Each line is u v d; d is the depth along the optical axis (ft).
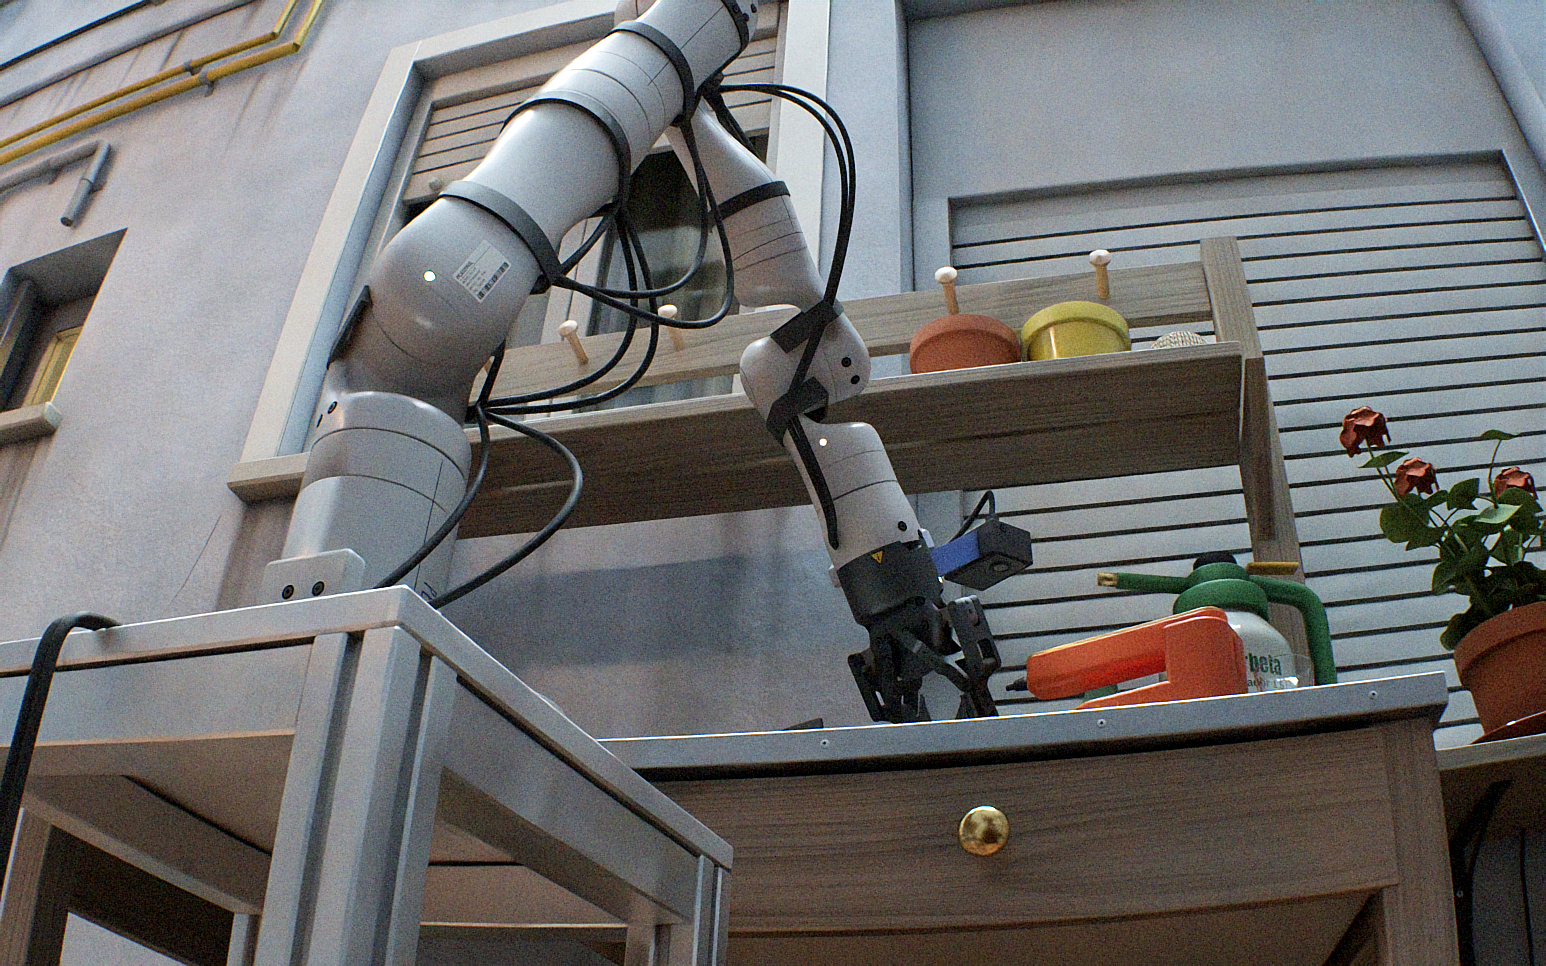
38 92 9.503
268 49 8.051
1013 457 4.430
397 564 2.080
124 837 1.995
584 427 4.411
